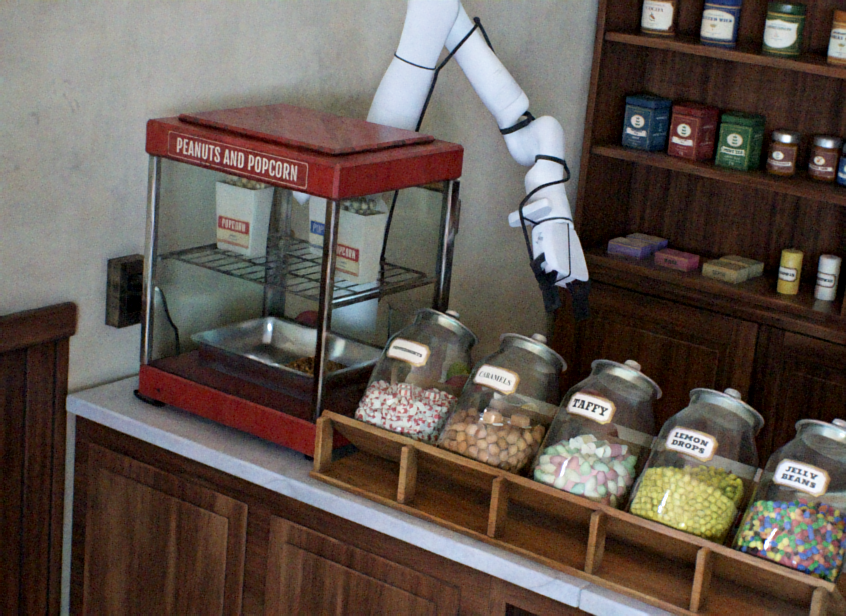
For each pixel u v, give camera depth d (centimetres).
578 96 405.6
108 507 282.5
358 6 326.7
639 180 428.8
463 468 242.2
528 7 377.7
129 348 295.3
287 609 261.2
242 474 260.1
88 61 271.7
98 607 288.4
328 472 255.3
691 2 411.8
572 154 409.7
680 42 391.8
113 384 289.3
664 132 409.8
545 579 228.6
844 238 398.3
